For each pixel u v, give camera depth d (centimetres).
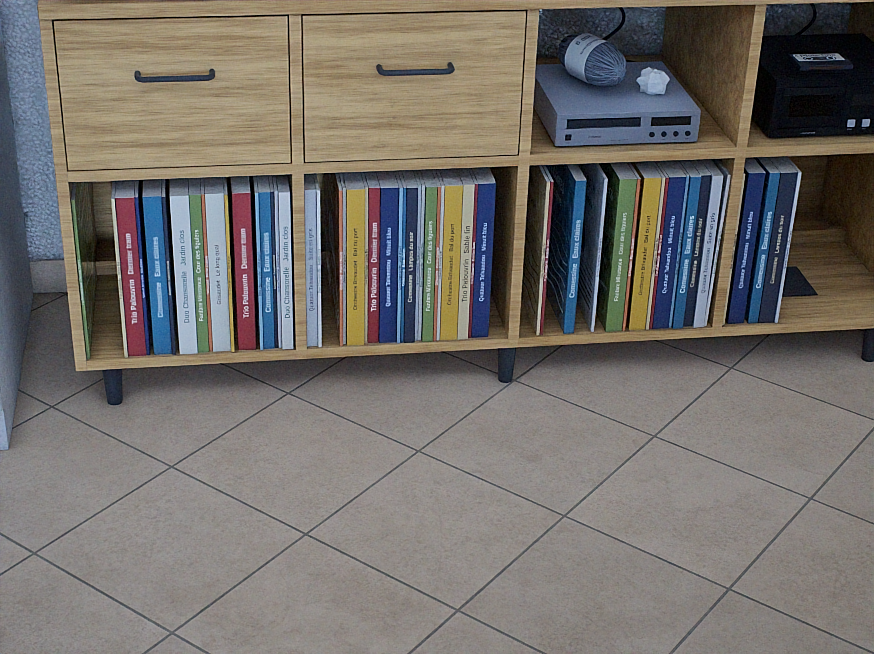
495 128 263.4
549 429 280.9
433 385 292.9
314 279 274.0
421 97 258.5
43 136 304.4
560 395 291.1
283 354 279.6
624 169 276.6
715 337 312.0
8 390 273.9
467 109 260.9
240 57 250.3
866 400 292.6
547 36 310.0
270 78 252.8
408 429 279.5
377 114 258.9
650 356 304.7
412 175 271.7
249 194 263.8
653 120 270.2
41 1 241.8
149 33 246.0
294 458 270.5
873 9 305.0
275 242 270.3
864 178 313.2
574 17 308.9
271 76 252.7
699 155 272.2
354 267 273.5
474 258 276.8
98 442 273.1
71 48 245.3
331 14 249.3
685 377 298.1
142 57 247.8
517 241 275.3
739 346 309.1
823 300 301.8
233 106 254.3
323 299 296.4
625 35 312.5
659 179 274.2
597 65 273.8
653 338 290.2
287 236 268.4
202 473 265.8
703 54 287.8
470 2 250.7
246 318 275.7
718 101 280.8
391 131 260.8
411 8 249.7
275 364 298.0
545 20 308.2
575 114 267.4
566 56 278.9
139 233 264.2
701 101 290.4
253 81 252.7
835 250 321.1
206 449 272.2
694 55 293.1
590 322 288.3
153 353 277.1
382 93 257.1
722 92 278.4
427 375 296.0
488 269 278.4
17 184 302.3
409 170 273.5
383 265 274.5
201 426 278.5
